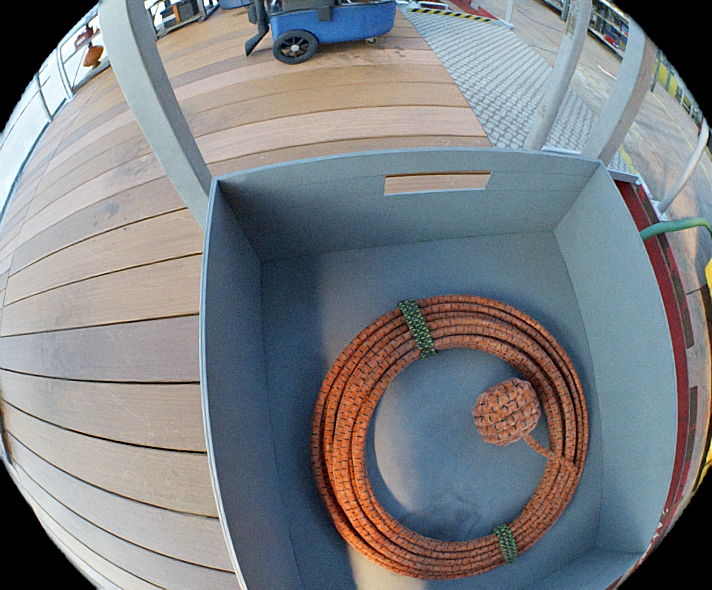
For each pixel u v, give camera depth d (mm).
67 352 640
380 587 271
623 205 267
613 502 255
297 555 291
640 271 257
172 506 519
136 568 417
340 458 310
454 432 345
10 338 646
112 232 775
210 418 202
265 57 1081
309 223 364
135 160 883
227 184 283
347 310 399
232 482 207
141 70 180
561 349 351
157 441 574
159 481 539
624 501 229
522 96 959
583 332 381
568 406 316
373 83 962
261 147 852
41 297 706
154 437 577
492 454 333
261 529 229
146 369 633
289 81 984
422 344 364
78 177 899
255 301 378
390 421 352
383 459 337
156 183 829
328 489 313
